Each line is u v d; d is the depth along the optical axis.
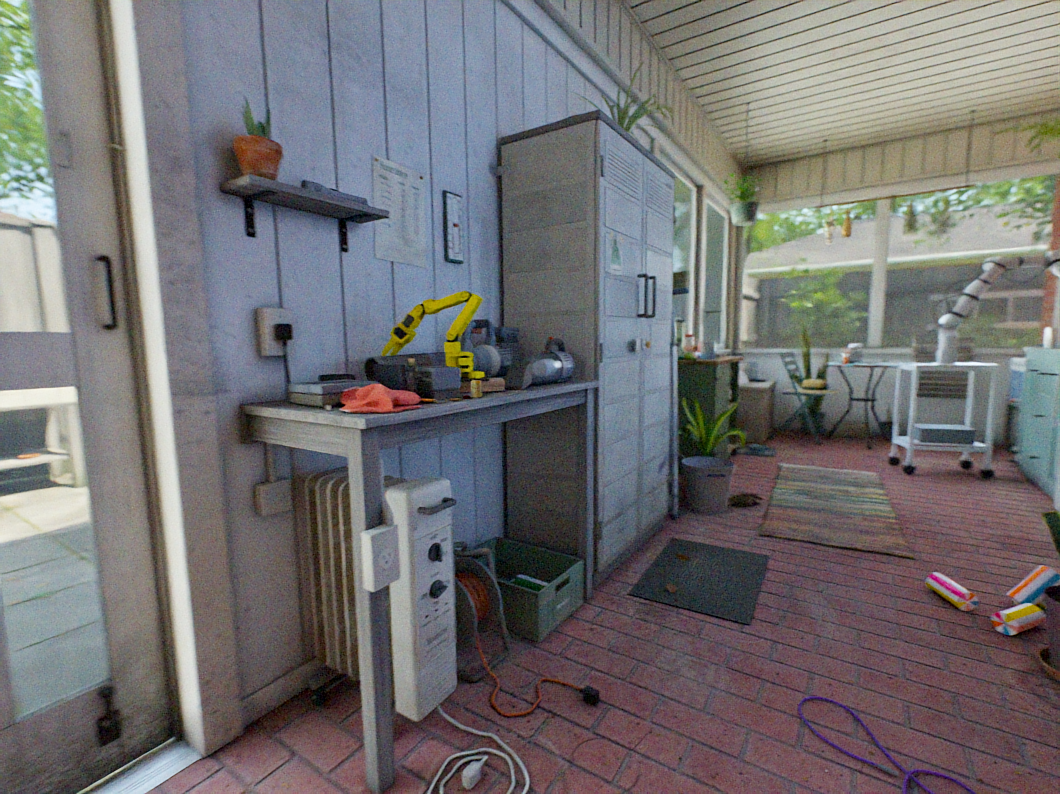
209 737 1.159
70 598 1.892
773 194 5.080
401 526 1.100
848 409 4.557
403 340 1.386
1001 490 3.080
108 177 1.042
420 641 1.132
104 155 1.034
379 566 0.977
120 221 1.062
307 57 1.292
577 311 1.831
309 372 1.345
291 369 1.302
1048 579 1.696
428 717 1.272
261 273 1.225
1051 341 3.059
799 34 2.923
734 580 1.961
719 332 5.336
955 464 3.719
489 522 2.045
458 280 1.812
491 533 2.060
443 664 1.204
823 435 4.895
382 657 1.037
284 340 1.222
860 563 2.115
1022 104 3.845
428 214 1.672
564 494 1.942
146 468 1.125
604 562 1.936
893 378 4.714
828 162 4.797
